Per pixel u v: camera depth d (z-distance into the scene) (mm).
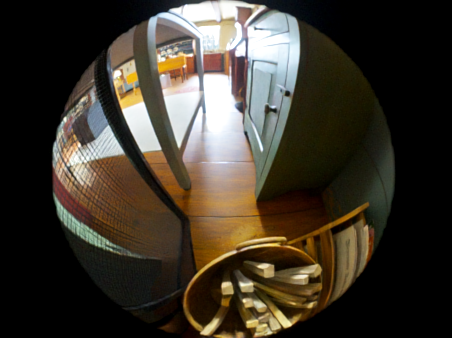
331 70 114
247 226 489
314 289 114
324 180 432
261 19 141
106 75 65
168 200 327
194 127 961
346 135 239
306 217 489
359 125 194
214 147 796
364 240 107
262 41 237
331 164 348
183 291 180
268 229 474
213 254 417
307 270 163
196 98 803
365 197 232
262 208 538
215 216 522
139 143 486
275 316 115
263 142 451
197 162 721
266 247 217
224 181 634
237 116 1066
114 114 118
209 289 312
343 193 380
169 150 394
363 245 100
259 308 118
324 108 196
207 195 586
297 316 74
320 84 154
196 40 541
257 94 445
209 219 513
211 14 1177
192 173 670
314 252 239
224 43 2863
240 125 963
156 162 729
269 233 463
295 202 544
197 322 106
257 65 380
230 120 1016
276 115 291
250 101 615
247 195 582
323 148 293
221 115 1081
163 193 296
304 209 516
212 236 466
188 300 144
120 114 125
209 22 1904
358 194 278
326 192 507
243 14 644
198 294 214
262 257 365
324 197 520
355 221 265
